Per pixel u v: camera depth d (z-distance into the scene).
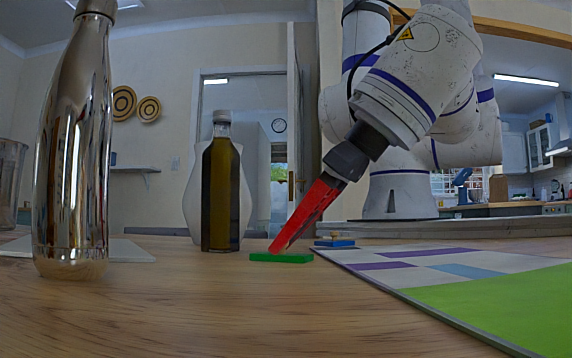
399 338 0.146
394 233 0.836
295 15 3.092
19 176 0.678
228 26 3.151
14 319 0.131
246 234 2.212
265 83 4.941
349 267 0.363
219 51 3.126
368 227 0.893
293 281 0.305
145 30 3.196
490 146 0.752
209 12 3.034
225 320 0.181
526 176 5.711
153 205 3.009
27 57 3.308
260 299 0.235
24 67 3.301
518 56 3.521
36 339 0.115
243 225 0.672
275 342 0.148
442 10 0.369
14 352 0.096
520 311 0.148
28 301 0.167
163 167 3.040
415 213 0.822
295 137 2.200
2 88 3.012
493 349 0.115
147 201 3.017
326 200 0.457
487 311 0.160
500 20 2.268
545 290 0.179
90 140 0.256
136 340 0.138
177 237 0.879
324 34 2.348
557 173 4.896
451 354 0.119
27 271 0.253
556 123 4.716
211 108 6.087
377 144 0.412
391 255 0.458
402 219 0.807
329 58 2.326
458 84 0.390
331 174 0.385
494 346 0.116
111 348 0.123
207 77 3.149
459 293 0.209
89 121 0.256
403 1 2.344
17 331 0.117
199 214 0.637
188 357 0.125
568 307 0.135
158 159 3.051
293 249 0.613
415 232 0.795
